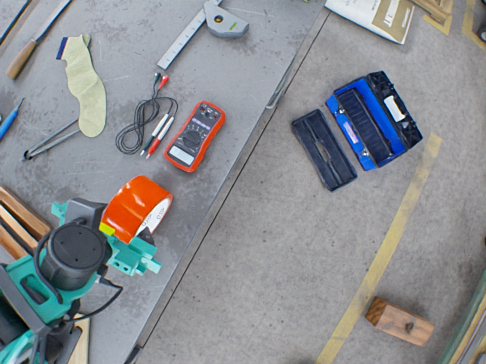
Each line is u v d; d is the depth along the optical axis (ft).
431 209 4.807
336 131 4.927
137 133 1.955
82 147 2.005
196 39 2.061
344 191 4.846
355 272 4.738
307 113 4.955
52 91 2.042
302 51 5.047
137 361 4.641
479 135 4.908
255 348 4.651
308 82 4.999
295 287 4.729
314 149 4.896
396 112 4.551
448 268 4.718
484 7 5.169
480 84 4.994
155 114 1.997
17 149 2.010
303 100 4.974
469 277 4.696
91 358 1.883
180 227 1.955
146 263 1.384
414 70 5.013
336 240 4.783
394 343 4.625
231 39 2.058
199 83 2.033
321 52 5.044
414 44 5.058
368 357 4.612
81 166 1.994
